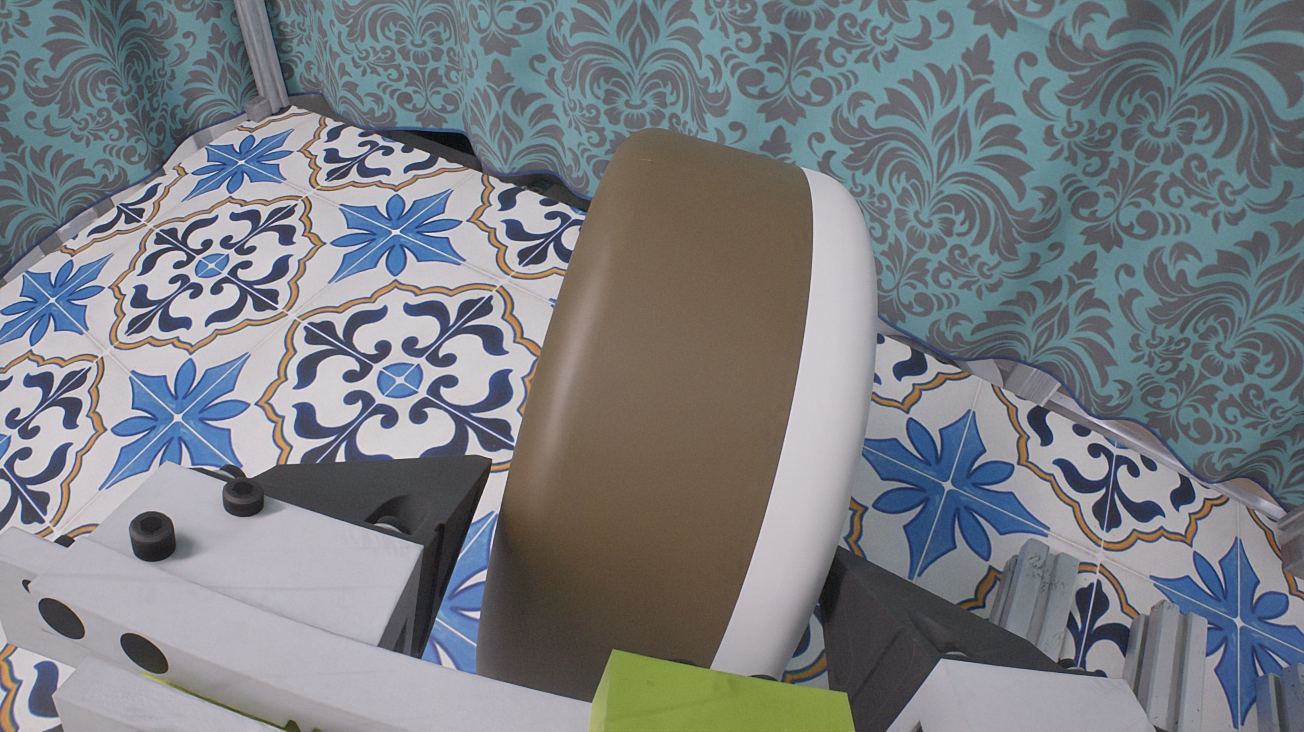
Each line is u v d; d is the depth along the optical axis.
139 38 0.478
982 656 0.109
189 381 0.388
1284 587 0.321
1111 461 0.380
